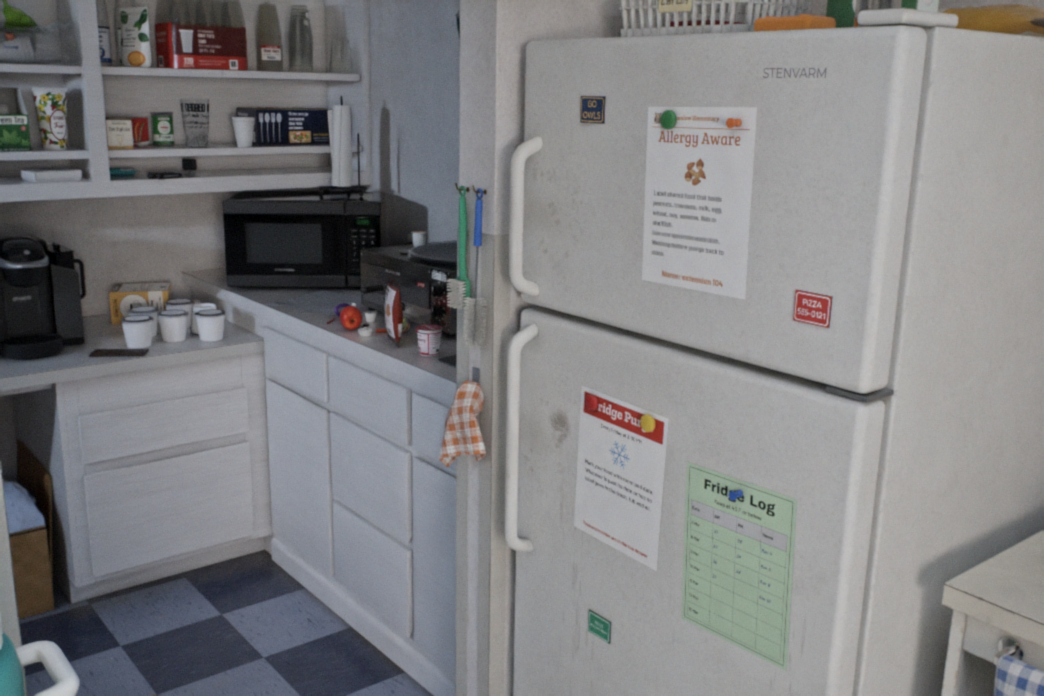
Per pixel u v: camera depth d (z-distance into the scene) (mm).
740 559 1575
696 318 1579
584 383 1813
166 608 3133
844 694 1493
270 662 2850
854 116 1313
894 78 1263
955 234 1420
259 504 3416
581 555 1889
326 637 2986
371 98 3731
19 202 3344
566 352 1840
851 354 1366
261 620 3073
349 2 3717
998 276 1526
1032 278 1599
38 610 3083
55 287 3079
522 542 1990
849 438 1387
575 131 1738
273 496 3374
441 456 2045
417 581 2684
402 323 2694
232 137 3745
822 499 1437
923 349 1430
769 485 1510
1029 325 1626
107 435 3023
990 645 1458
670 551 1698
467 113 1935
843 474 1403
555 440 1902
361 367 2798
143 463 3115
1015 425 1670
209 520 3291
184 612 3111
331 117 3518
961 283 1460
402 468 2663
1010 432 1664
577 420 1843
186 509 3232
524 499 2007
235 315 3462
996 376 1590
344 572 3027
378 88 3683
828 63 1332
